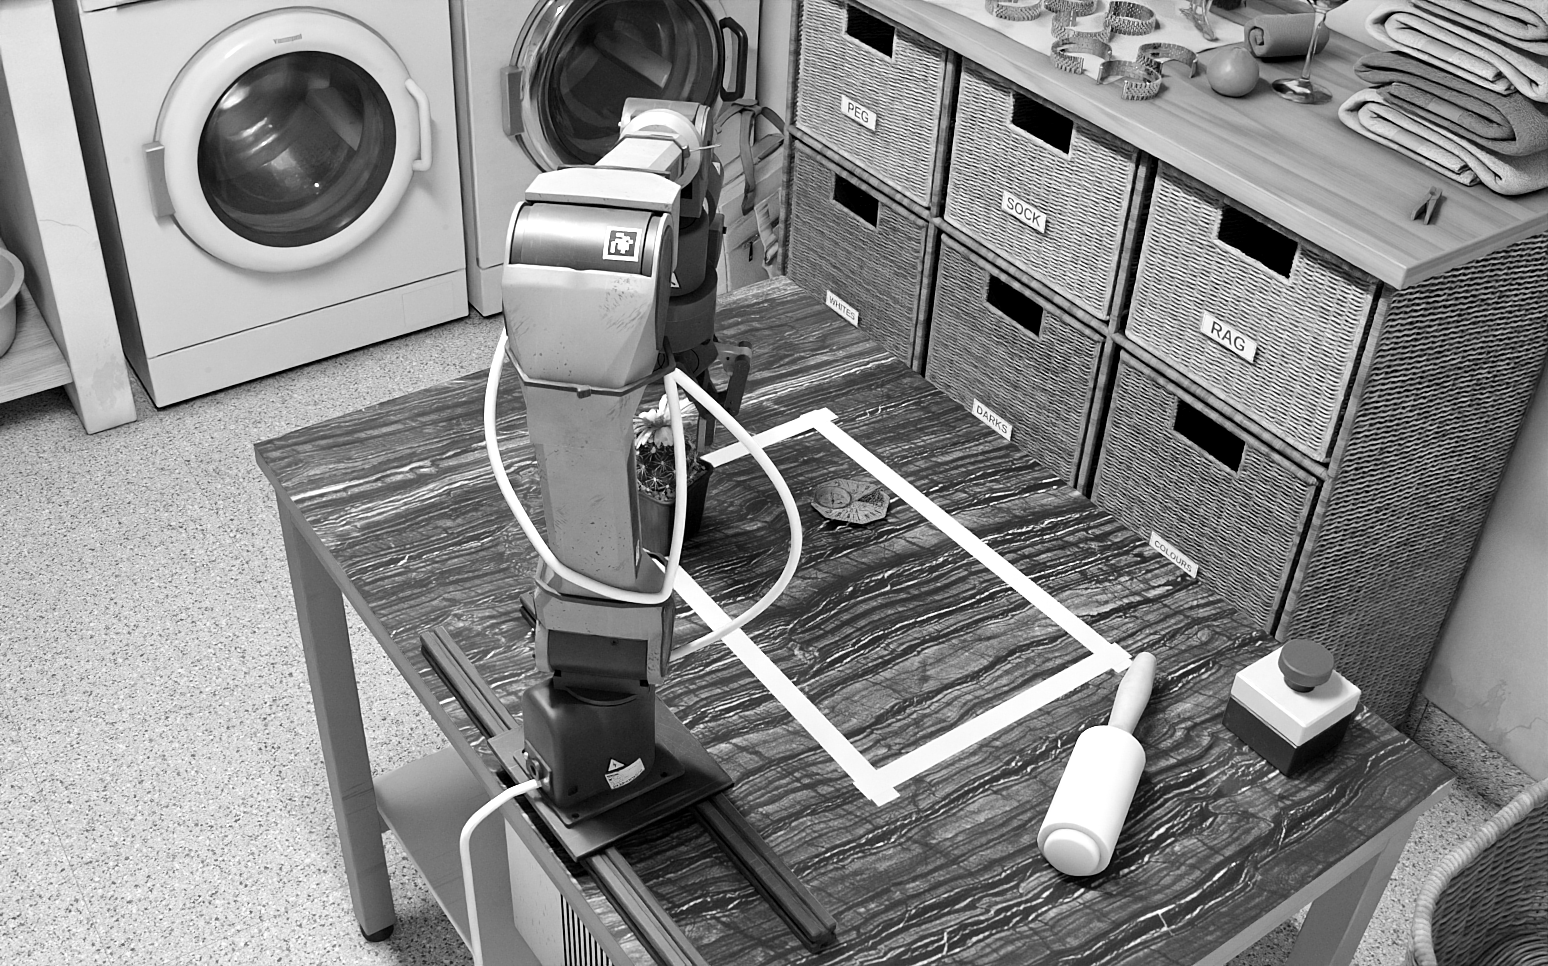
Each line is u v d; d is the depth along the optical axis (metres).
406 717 2.129
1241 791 1.128
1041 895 1.048
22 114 2.278
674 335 1.155
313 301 2.736
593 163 2.852
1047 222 1.865
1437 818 2.032
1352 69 1.798
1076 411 1.928
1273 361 1.717
